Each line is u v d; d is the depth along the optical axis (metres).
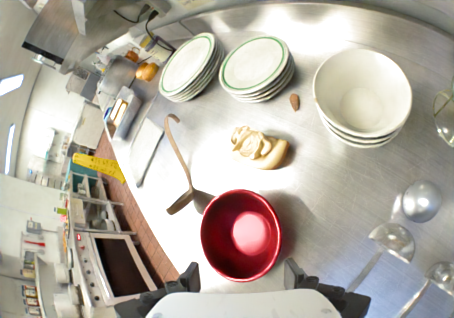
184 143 0.509
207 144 0.454
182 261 0.409
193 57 0.522
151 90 0.764
